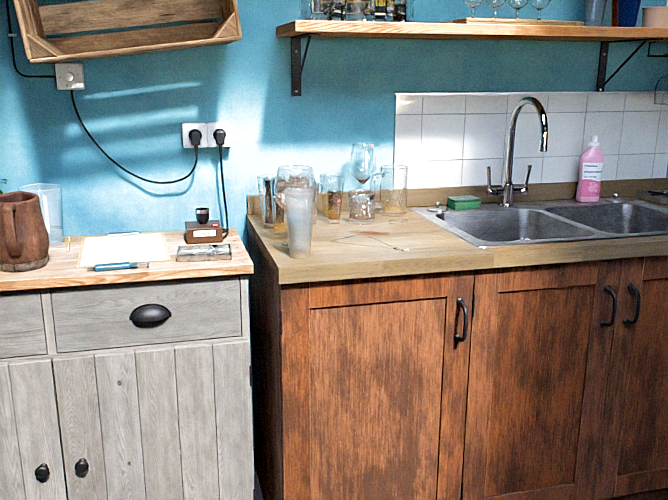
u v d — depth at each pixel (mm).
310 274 1555
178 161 1999
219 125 1961
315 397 1673
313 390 1666
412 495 1825
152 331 1701
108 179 1961
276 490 1835
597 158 2245
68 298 1627
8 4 1784
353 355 1670
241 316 1754
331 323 1632
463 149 2213
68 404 1673
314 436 1700
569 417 1894
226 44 1949
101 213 1981
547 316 1788
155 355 1698
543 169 2307
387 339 1683
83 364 1657
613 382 1892
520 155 2271
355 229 1897
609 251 1750
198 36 1899
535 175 2305
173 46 1619
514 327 1770
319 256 1624
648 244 1776
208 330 1738
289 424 1664
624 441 1969
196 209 1918
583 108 2286
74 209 1958
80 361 1653
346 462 1744
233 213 2081
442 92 2153
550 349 1818
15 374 1621
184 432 1772
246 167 2055
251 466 1849
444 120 2170
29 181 1908
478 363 1761
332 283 1598
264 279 1809
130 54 1835
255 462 2309
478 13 2117
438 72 2133
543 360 1821
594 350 1847
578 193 2289
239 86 1988
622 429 1945
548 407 1866
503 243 1743
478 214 2141
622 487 2003
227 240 1932
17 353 1630
